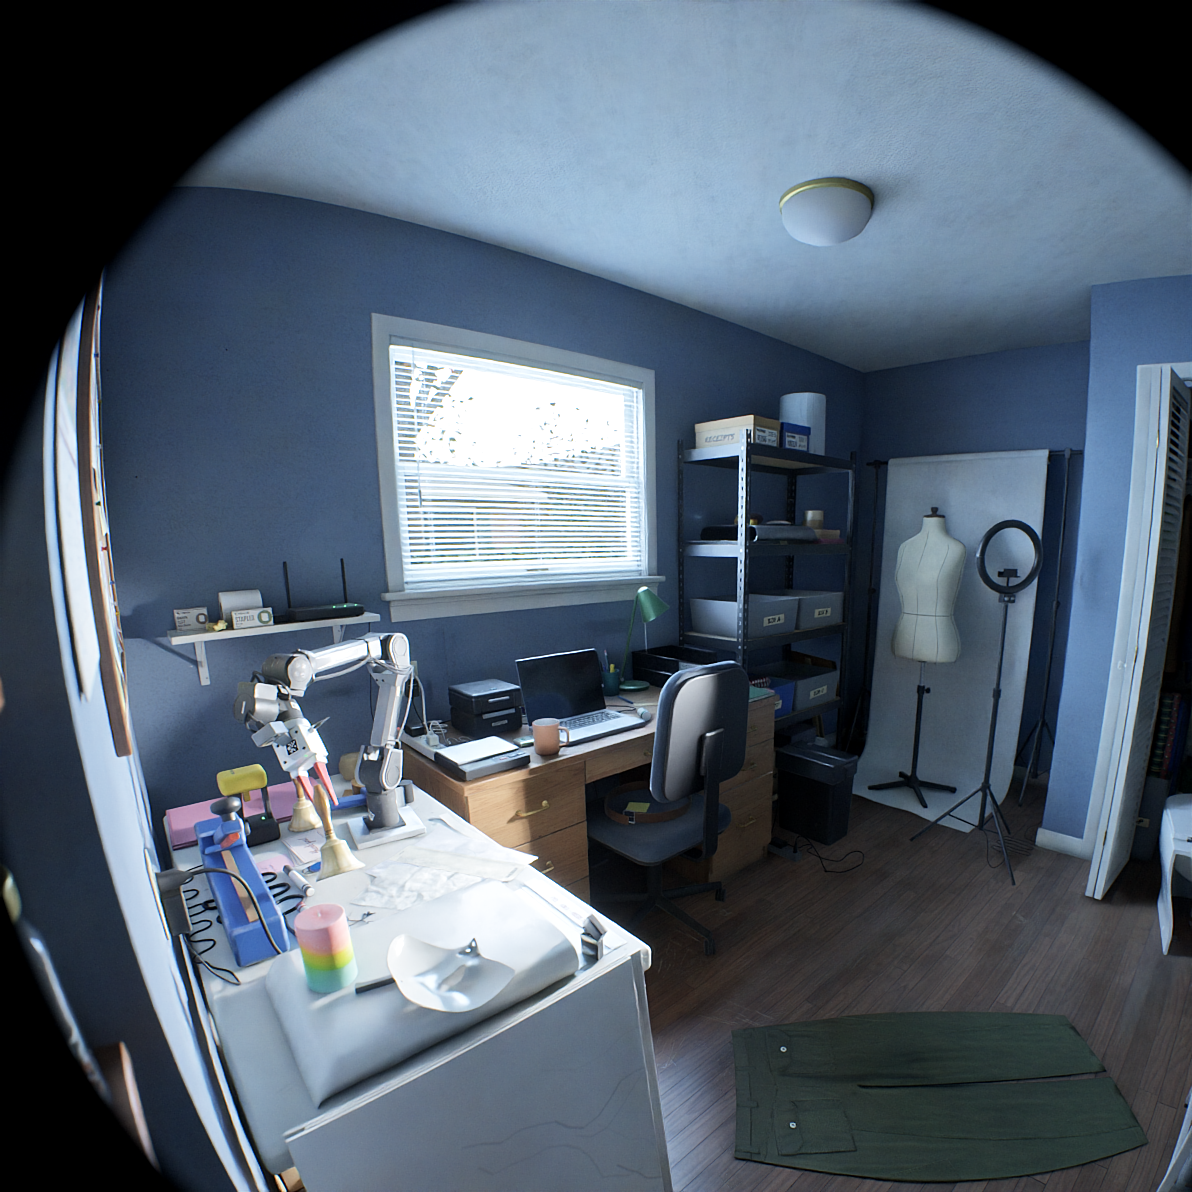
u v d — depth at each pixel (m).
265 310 1.627
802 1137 1.397
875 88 1.247
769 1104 1.498
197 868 1.189
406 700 2.146
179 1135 0.395
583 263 2.275
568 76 1.219
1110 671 2.489
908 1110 1.459
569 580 2.563
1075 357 3.010
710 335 2.890
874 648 4.158
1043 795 3.383
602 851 2.823
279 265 1.624
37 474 0.297
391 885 1.162
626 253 2.198
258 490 1.713
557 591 2.491
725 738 1.985
